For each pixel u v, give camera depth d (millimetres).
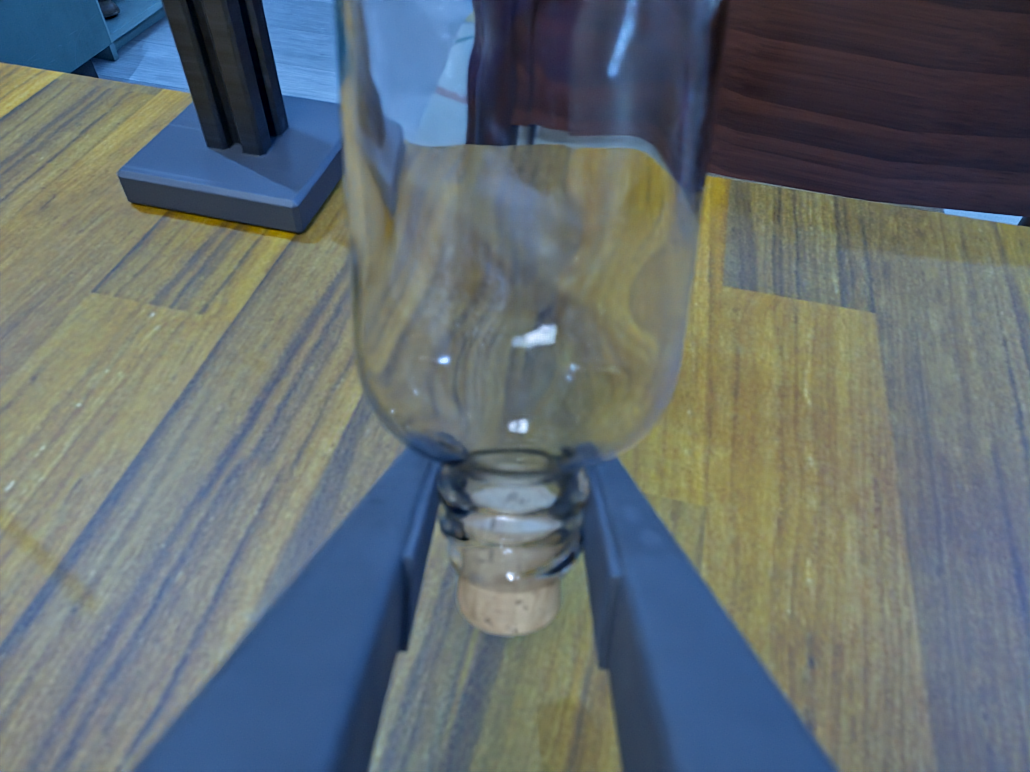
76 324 193
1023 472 170
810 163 318
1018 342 199
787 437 175
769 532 158
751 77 298
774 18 280
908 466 171
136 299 200
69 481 161
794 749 53
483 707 132
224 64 205
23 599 143
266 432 171
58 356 185
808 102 299
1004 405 184
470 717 131
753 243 225
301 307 200
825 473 168
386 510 84
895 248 225
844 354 194
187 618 141
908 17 267
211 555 150
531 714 132
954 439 176
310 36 1928
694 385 185
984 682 138
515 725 130
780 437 175
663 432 175
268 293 203
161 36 1902
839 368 191
